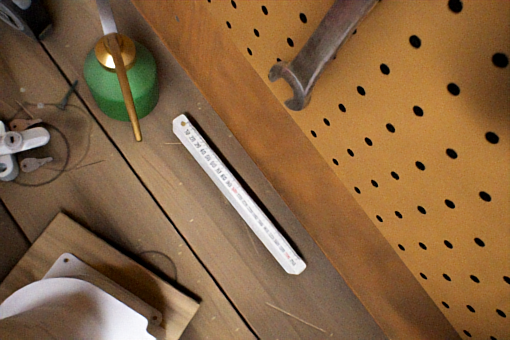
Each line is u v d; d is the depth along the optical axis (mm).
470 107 162
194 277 472
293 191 460
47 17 479
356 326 497
